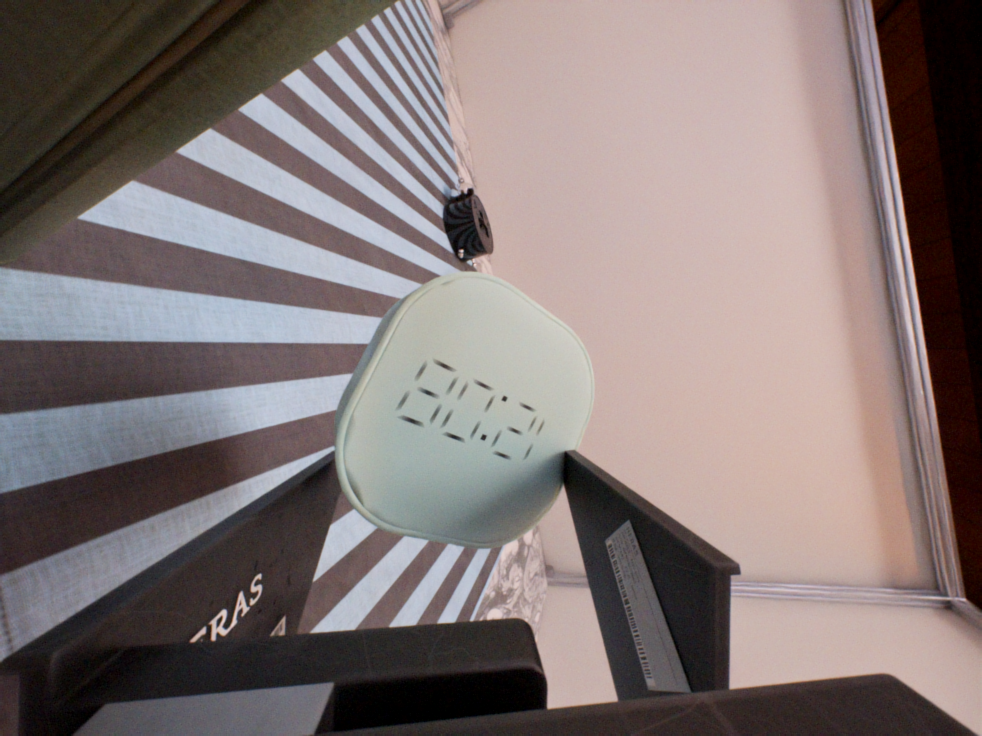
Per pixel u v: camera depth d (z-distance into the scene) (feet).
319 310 0.787
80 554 0.383
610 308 2.191
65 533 0.375
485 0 2.301
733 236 1.940
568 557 2.419
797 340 1.880
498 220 2.392
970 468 5.292
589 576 0.303
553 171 2.241
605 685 1.644
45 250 0.397
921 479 1.744
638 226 2.099
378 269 1.049
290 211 0.755
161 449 0.467
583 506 0.320
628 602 0.232
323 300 0.805
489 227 1.880
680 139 1.989
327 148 0.914
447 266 1.609
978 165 4.130
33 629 0.345
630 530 0.231
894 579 1.824
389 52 1.395
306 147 0.838
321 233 0.837
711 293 1.998
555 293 2.301
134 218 0.483
